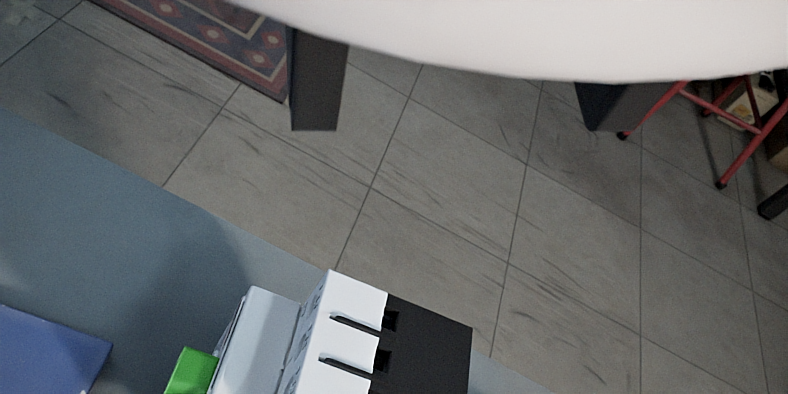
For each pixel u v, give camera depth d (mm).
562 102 1984
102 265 282
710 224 1933
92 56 1347
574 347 1437
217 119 1387
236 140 1375
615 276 1628
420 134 1630
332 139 1493
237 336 212
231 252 311
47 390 239
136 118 1303
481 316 1378
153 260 292
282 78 1532
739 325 1718
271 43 1585
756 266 1904
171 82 1393
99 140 1241
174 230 305
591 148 1907
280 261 319
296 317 224
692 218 1913
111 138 1254
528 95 1930
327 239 1326
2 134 298
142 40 1427
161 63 1412
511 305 1431
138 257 290
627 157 1958
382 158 1525
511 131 1795
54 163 300
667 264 1741
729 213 2009
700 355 1591
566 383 1371
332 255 1308
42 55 1298
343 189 1420
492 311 1398
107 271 281
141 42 1422
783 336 1767
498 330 1376
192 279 295
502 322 1393
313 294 219
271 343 215
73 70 1308
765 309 1803
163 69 1404
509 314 1413
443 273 1402
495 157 1701
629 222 1778
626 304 1586
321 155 1451
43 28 1337
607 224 1734
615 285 1609
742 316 1745
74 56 1328
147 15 1468
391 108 1641
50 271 272
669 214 1877
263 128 1425
